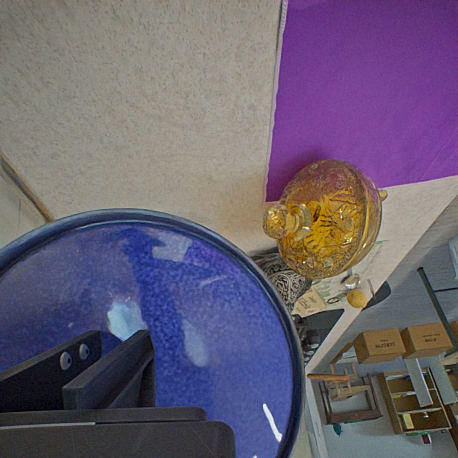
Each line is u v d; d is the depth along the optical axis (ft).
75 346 0.415
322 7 1.038
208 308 0.533
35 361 0.338
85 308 0.520
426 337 12.492
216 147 1.334
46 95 1.141
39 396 0.337
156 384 0.521
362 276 2.450
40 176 1.375
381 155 1.484
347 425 19.359
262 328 0.552
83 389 0.269
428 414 19.586
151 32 1.028
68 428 0.215
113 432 0.209
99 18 1.010
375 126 1.358
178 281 0.532
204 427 0.214
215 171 1.435
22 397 0.311
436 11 1.132
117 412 0.263
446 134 1.464
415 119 1.371
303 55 1.112
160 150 1.317
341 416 18.464
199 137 1.288
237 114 1.230
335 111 1.275
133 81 1.111
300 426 0.561
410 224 1.966
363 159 1.487
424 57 1.207
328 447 18.906
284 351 0.566
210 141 1.308
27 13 1.017
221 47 1.065
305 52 1.107
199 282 0.538
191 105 1.184
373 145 1.432
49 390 0.355
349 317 3.165
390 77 1.222
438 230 7.198
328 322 3.142
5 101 1.162
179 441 0.198
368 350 12.261
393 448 18.931
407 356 12.920
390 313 11.191
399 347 12.354
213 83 1.136
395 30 1.129
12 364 0.518
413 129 1.406
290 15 1.034
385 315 11.299
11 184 1.122
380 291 5.886
